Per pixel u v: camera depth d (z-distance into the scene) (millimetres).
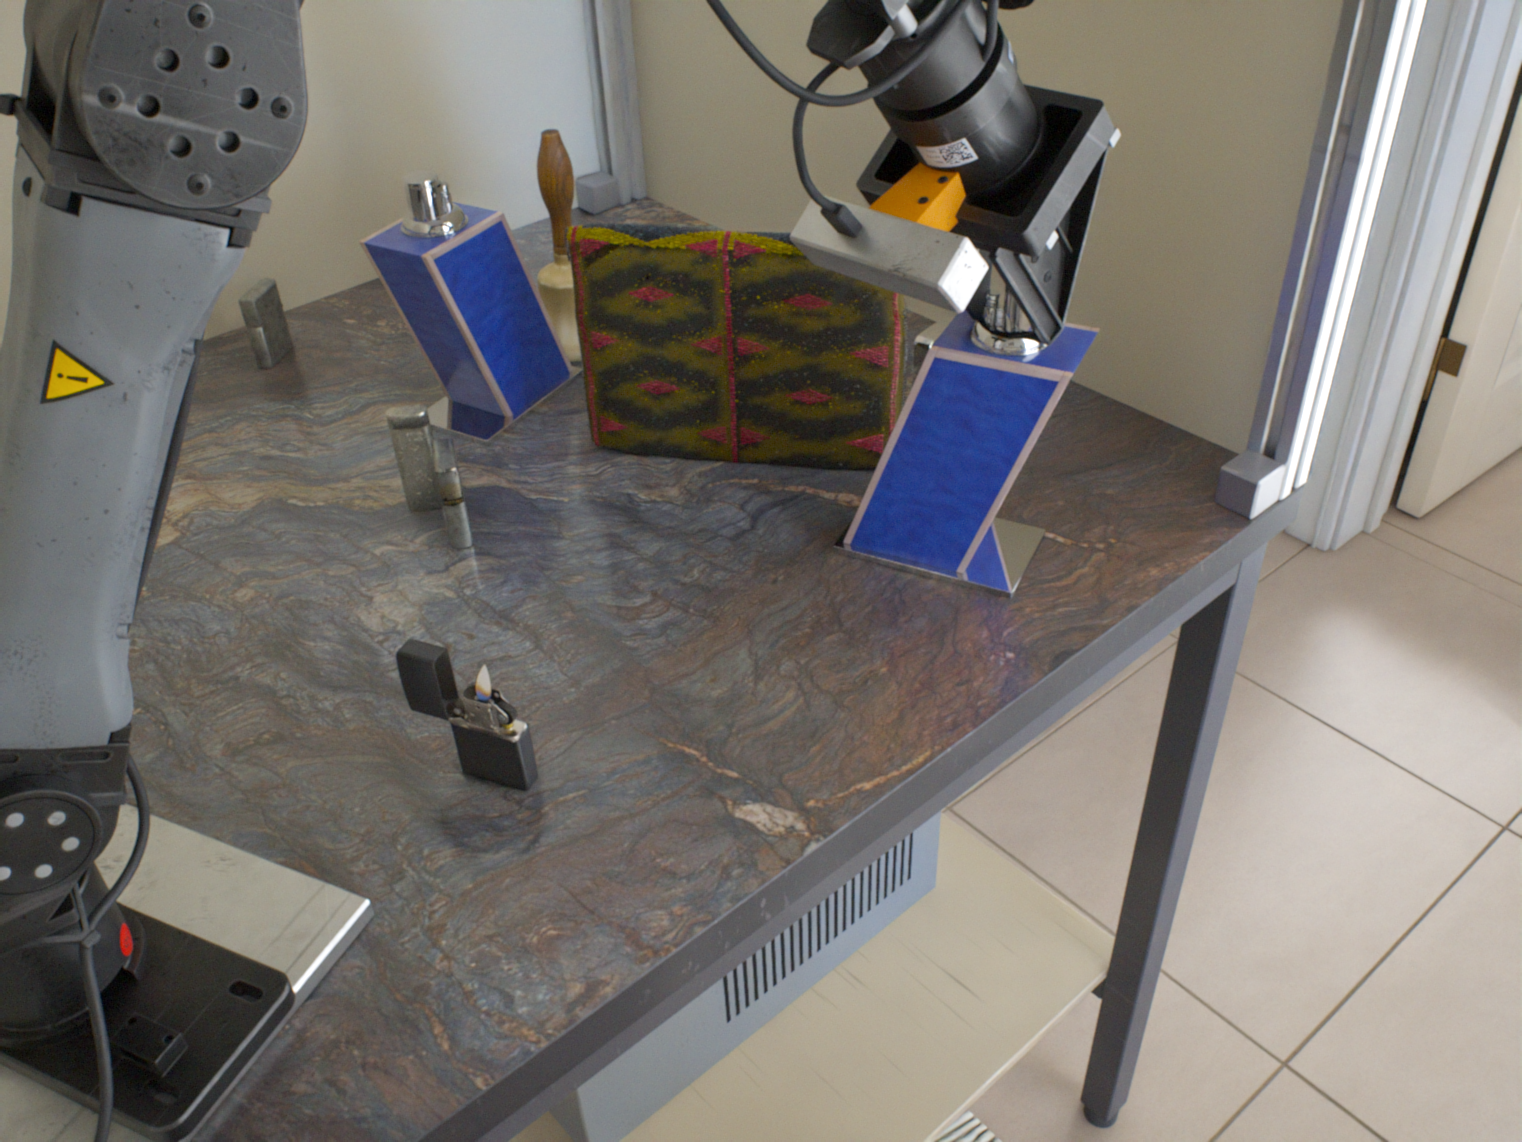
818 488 838
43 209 375
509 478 859
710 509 824
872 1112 1041
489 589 767
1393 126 684
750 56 511
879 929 1173
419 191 802
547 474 862
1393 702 1705
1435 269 1731
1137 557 770
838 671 701
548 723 678
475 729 626
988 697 681
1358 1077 1291
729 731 668
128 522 434
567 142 1177
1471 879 1476
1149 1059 1317
